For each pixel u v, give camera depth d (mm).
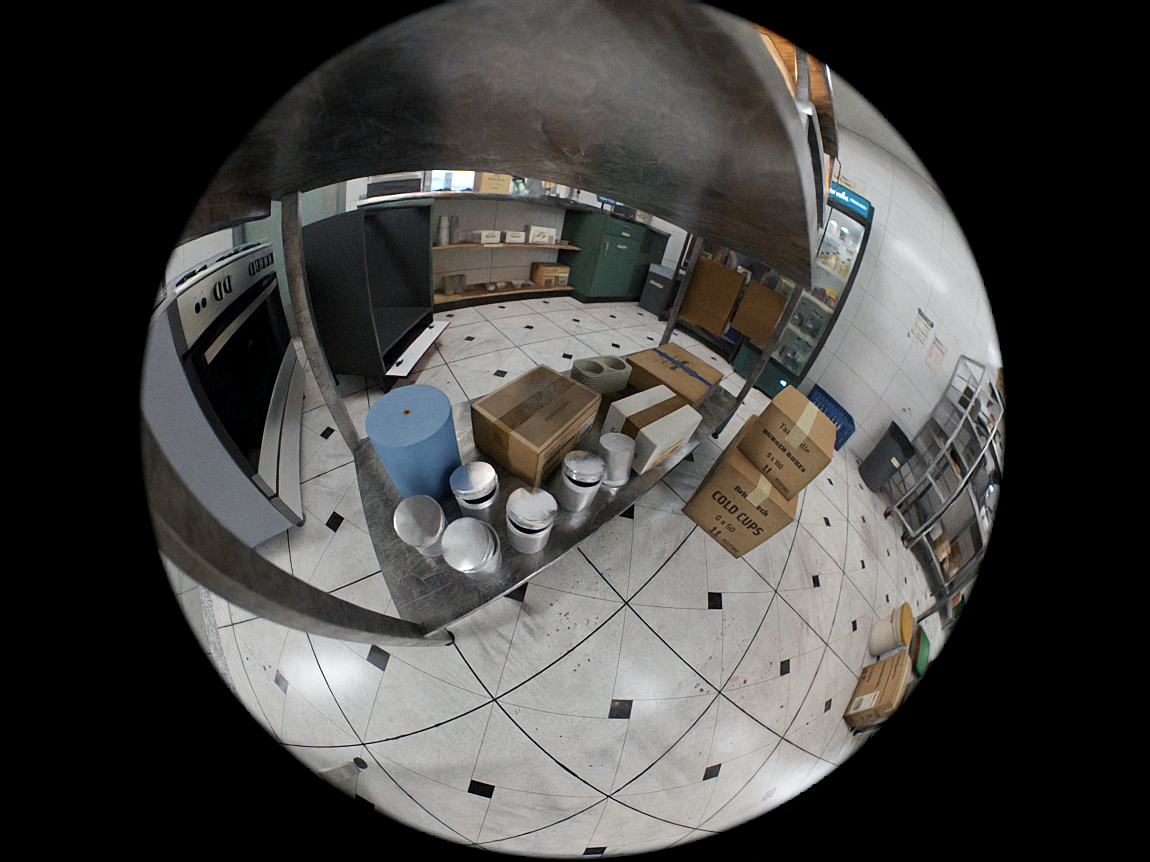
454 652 438
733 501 704
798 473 561
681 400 737
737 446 734
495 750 251
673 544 779
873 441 1341
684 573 704
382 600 473
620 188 405
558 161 271
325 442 761
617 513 564
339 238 532
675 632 558
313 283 610
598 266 2114
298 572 403
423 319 1363
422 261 1123
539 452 487
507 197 1407
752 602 624
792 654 445
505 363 1374
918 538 604
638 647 523
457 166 305
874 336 1129
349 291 681
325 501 605
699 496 801
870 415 1337
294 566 407
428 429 397
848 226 845
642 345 1905
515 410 558
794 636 499
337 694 205
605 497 591
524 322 1821
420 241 1043
